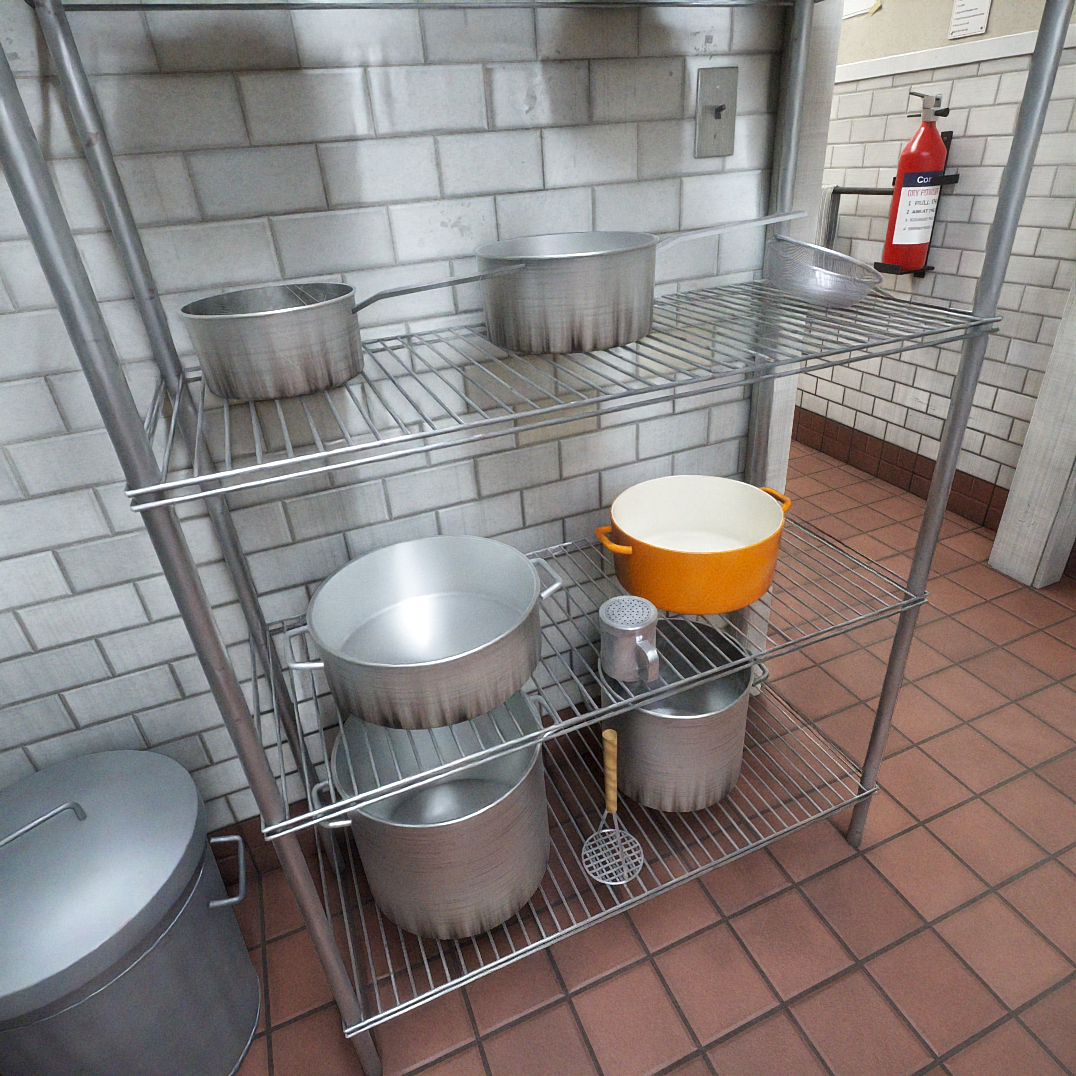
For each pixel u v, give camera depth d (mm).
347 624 1008
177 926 871
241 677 1132
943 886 1224
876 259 2426
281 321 677
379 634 1010
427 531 1147
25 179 431
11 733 1026
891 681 1102
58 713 1040
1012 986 1076
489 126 916
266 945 1212
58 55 682
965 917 1174
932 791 1399
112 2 725
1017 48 1847
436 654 961
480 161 930
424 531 1145
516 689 877
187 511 983
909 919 1177
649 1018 1071
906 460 2518
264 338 680
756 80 1028
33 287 804
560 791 1461
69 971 748
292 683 935
